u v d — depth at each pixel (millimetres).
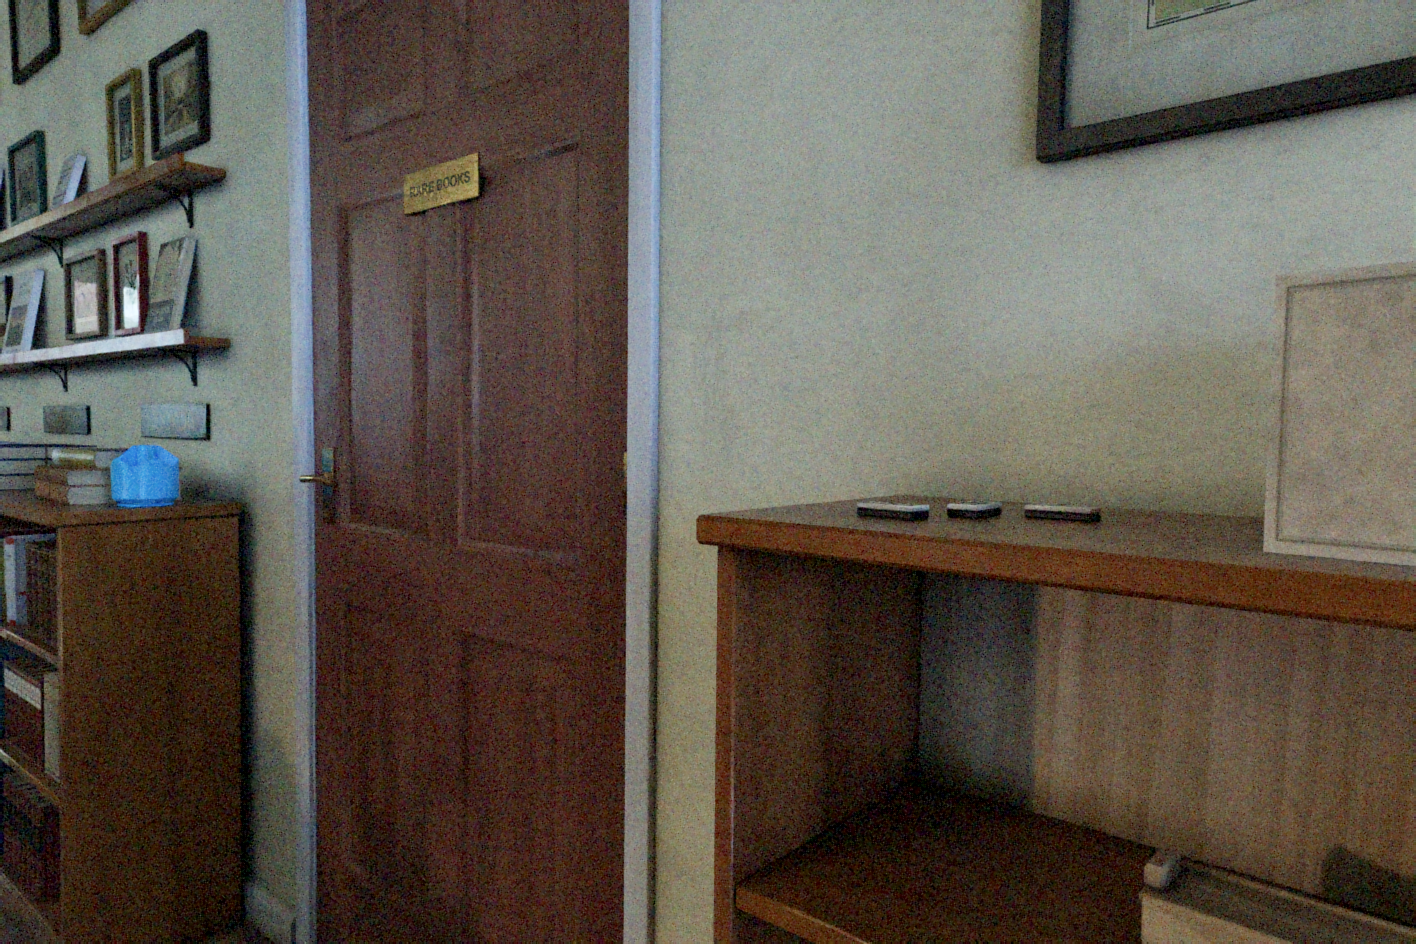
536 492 1444
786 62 1102
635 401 1267
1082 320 888
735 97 1154
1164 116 817
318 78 1833
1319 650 750
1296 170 774
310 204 1877
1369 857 734
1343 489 523
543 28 1396
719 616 751
